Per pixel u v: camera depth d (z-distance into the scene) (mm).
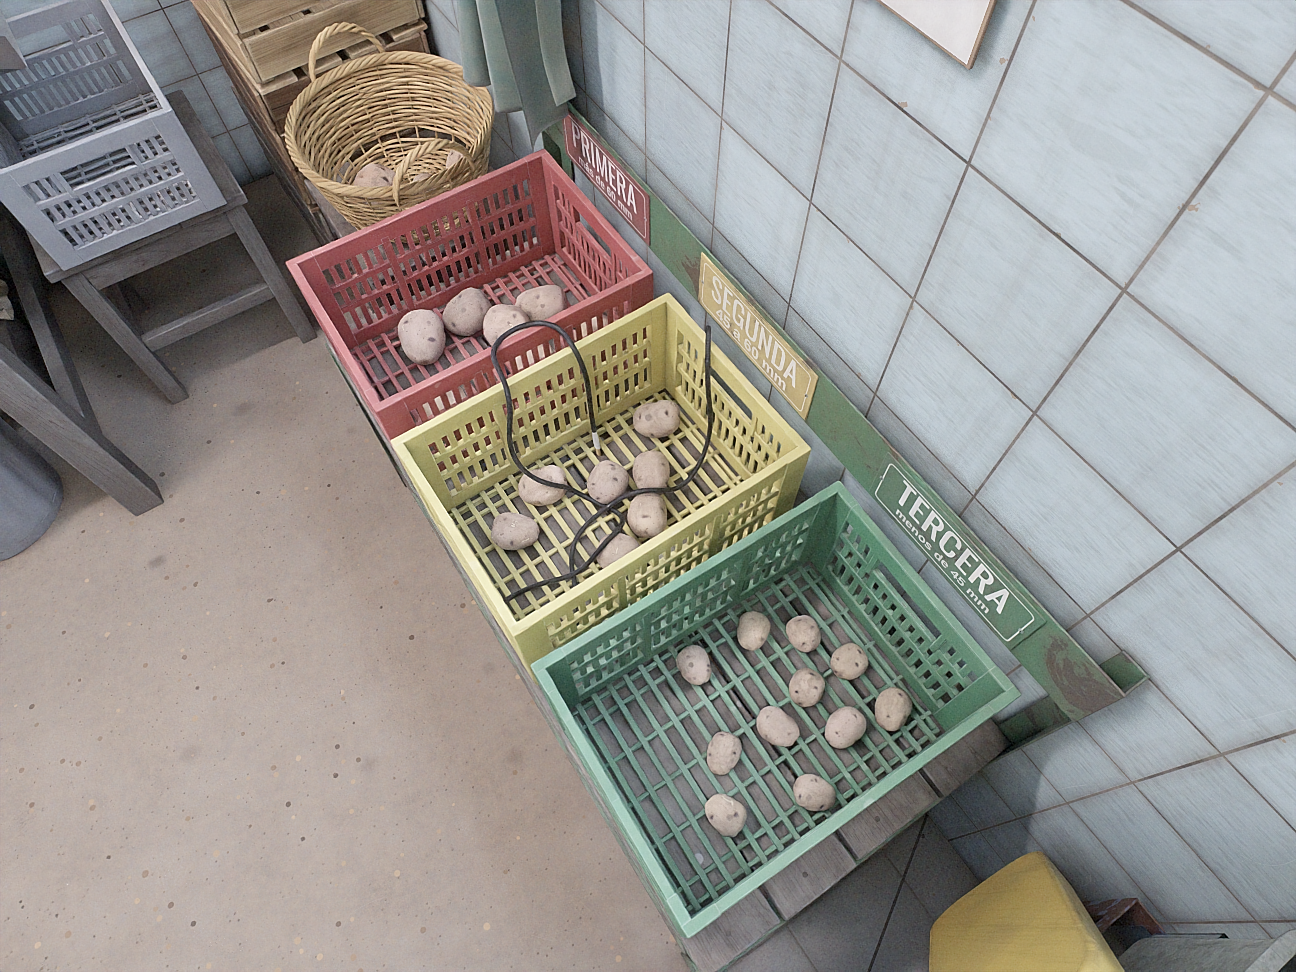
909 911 1315
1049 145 552
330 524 1652
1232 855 758
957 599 950
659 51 910
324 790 1411
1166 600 668
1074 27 497
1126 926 994
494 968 1283
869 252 771
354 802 1401
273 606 1570
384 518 1657
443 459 1042
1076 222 564
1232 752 691
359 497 1680
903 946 1292
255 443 1744
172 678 1506
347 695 1488
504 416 1045
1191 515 604
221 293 1943
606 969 1281
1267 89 426
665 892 738
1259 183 452
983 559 792
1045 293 617
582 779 1326
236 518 1660
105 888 1342
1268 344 492
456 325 1248
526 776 1419
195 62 1837
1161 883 882
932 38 574
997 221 622
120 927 1315
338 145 1427
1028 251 611
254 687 1496
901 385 834
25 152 1548
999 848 1200
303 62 1449
